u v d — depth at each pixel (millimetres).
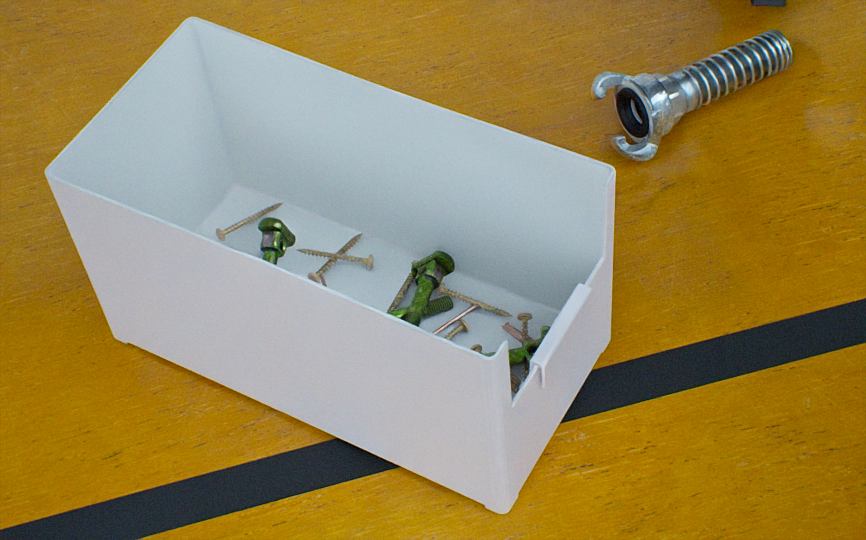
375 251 1023
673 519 889
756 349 960
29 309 1021
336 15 1183
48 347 1000
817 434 919
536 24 1161
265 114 985
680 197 1043
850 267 995
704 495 898
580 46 1143
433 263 980
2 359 996
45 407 970
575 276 941
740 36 1137
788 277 994
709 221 1028
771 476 903
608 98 1107
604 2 1171
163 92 950
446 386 813
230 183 1063
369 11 1183
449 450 869
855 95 1091
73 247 1052
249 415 955
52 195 1084
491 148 887
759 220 1025
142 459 940
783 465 907
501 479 865
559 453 922
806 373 946
